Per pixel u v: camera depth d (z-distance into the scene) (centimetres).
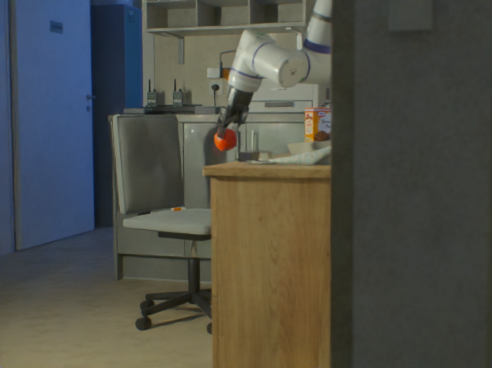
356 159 152.9
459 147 147.1
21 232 515.6
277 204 211.2
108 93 624.7
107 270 448.5
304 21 400.6
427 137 148.7
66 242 552.1
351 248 154.4
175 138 359.0
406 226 151.1
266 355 215.4
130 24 626.5
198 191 402.0
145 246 413.0
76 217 584.3
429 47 147.3
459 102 146.5
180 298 331.7
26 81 517.2
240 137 393.3
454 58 146.2
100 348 294.9
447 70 146.7
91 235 585.4
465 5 144.9
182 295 333.4
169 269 417.1
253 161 228.5
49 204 547.6
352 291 155.0
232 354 218.2
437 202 149.1
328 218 207.4
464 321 149.3
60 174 561.0
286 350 213.6
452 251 149.0
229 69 241.7
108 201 632.0
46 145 542.3
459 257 148.7
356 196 153.4
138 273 422.6
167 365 274.2
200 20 422.0
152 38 456.5
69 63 570.1
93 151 632.4
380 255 153.0
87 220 600.7
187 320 335.8
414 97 148.8
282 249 211.7
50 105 546.3
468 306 148.9
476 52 145.0
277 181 210.7
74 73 577.3
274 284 213.1
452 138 147.4
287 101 393.3
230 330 217.9
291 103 389.9
